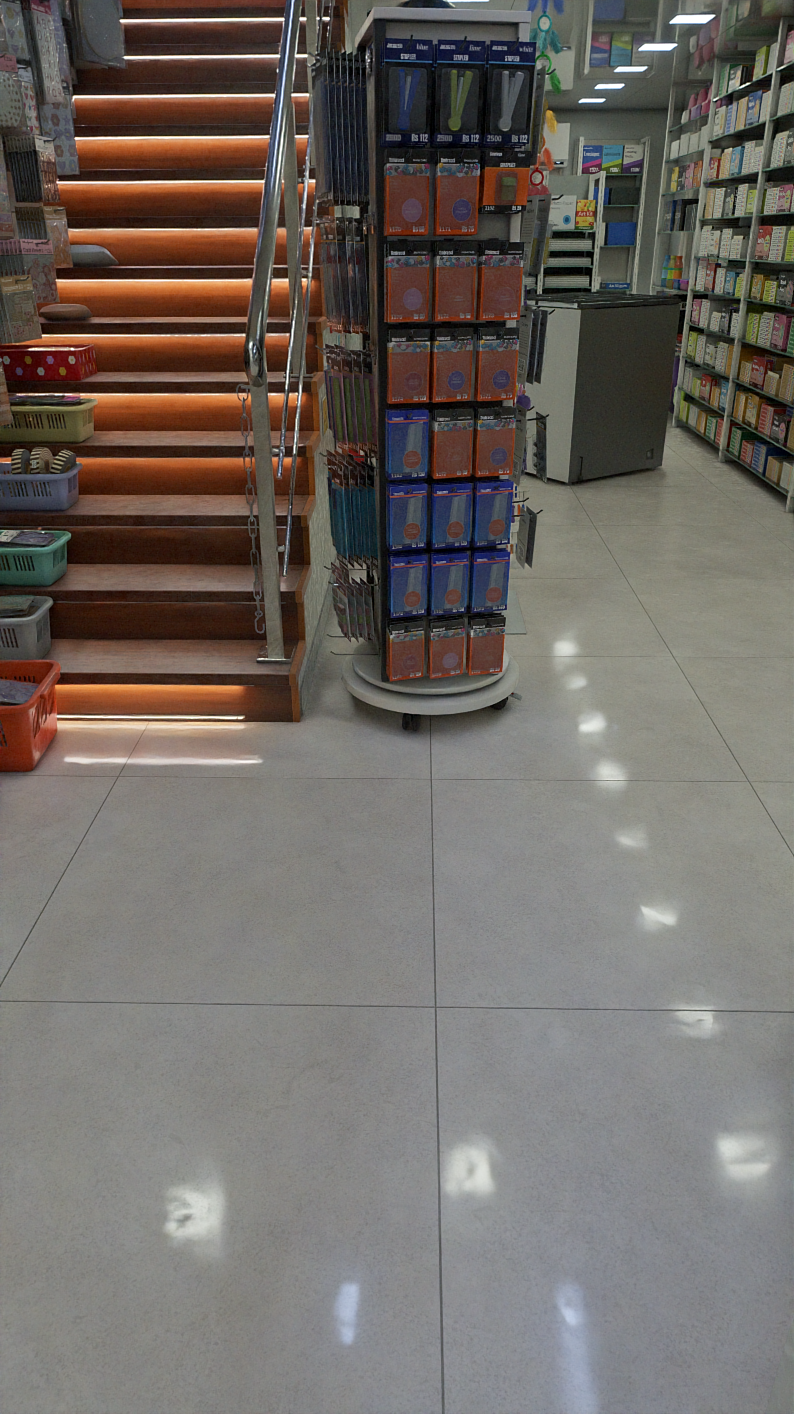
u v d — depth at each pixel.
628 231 8.485
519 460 2.469
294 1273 1.263
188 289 3.410
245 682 2.624
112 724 2.701
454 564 2.404
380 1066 1.579
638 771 2.450
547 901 1.970
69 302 3.438
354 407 2.342
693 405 6.552
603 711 2.762
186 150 3.783
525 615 3.470
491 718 2.724
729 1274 1.259
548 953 1.827
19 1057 1.599
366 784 2.397
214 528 2.908
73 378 3.123
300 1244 1.299
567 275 6.379
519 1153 1.427
